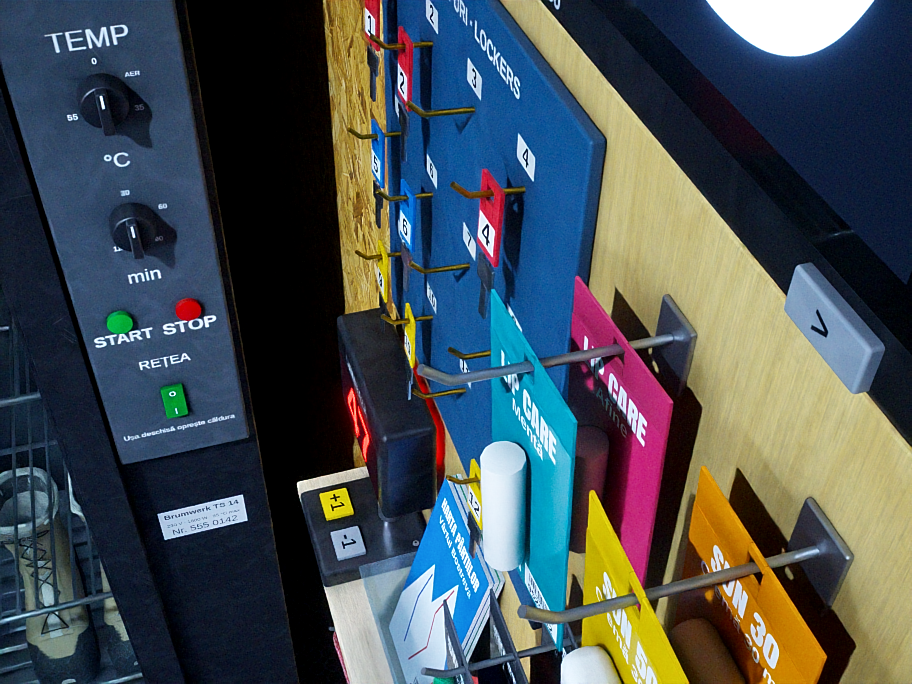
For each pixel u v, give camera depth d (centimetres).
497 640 55.1
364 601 94.0
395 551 95.3
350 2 92.7
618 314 44.8
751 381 35.1
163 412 110.1
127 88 85.5
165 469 120.1
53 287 95.8
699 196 36.1
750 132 25.4
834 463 31.3
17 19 79.2
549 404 37.1
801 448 32.9
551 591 43.9
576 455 41.6
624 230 42.5
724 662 35.1
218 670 150.1
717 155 27.3
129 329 100.9
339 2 97.4
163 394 107.7
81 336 104.2
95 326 100.2
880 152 20.9
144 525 125.2
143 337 102.8
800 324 24.4
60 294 96.6
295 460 235.8
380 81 87.5
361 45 91.9
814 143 22.9
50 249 93.3
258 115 176.5
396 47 60.3
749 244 26.7
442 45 59.2
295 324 200.2
